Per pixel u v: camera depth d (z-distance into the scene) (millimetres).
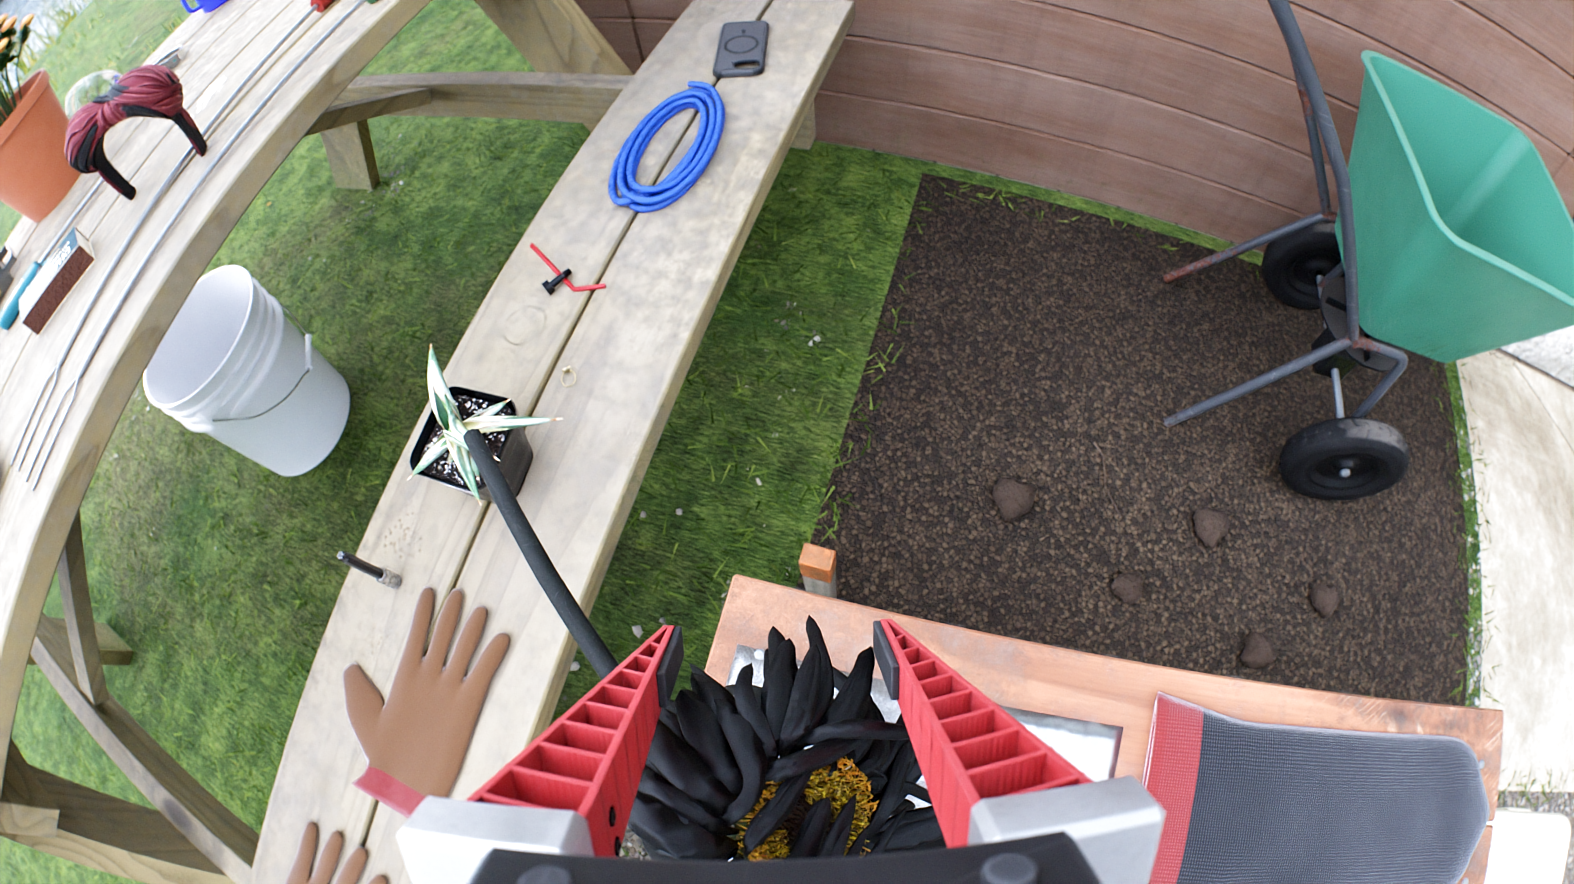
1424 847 293
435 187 1535
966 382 1219
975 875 64
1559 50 562
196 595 1107
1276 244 1146
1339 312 973
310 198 1583
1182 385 1195
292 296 1427
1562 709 818
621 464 702
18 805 312
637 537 1129
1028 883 60
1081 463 1143
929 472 1152
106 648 944
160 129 602
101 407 425
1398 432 874
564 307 792
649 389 738
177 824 561
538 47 1022
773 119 912
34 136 493
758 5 1054
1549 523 996
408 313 1365
